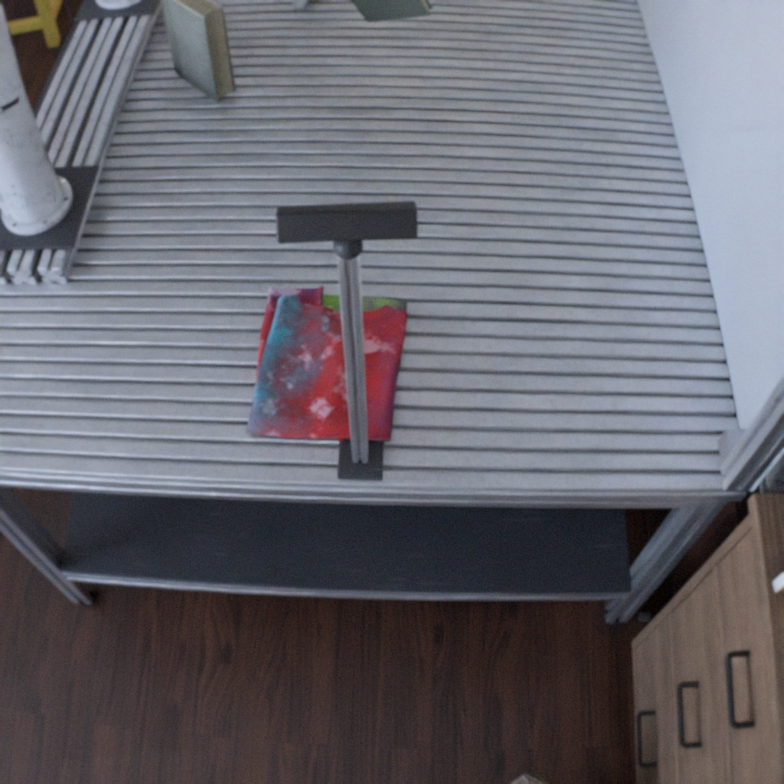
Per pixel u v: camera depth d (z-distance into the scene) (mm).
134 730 1641
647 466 1193
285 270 1350
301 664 1729
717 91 1298
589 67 1634
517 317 1315
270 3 1718
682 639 1339
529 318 1316
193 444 1195
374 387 1231
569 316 1318
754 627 1047
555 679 1723
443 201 1429
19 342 1277
